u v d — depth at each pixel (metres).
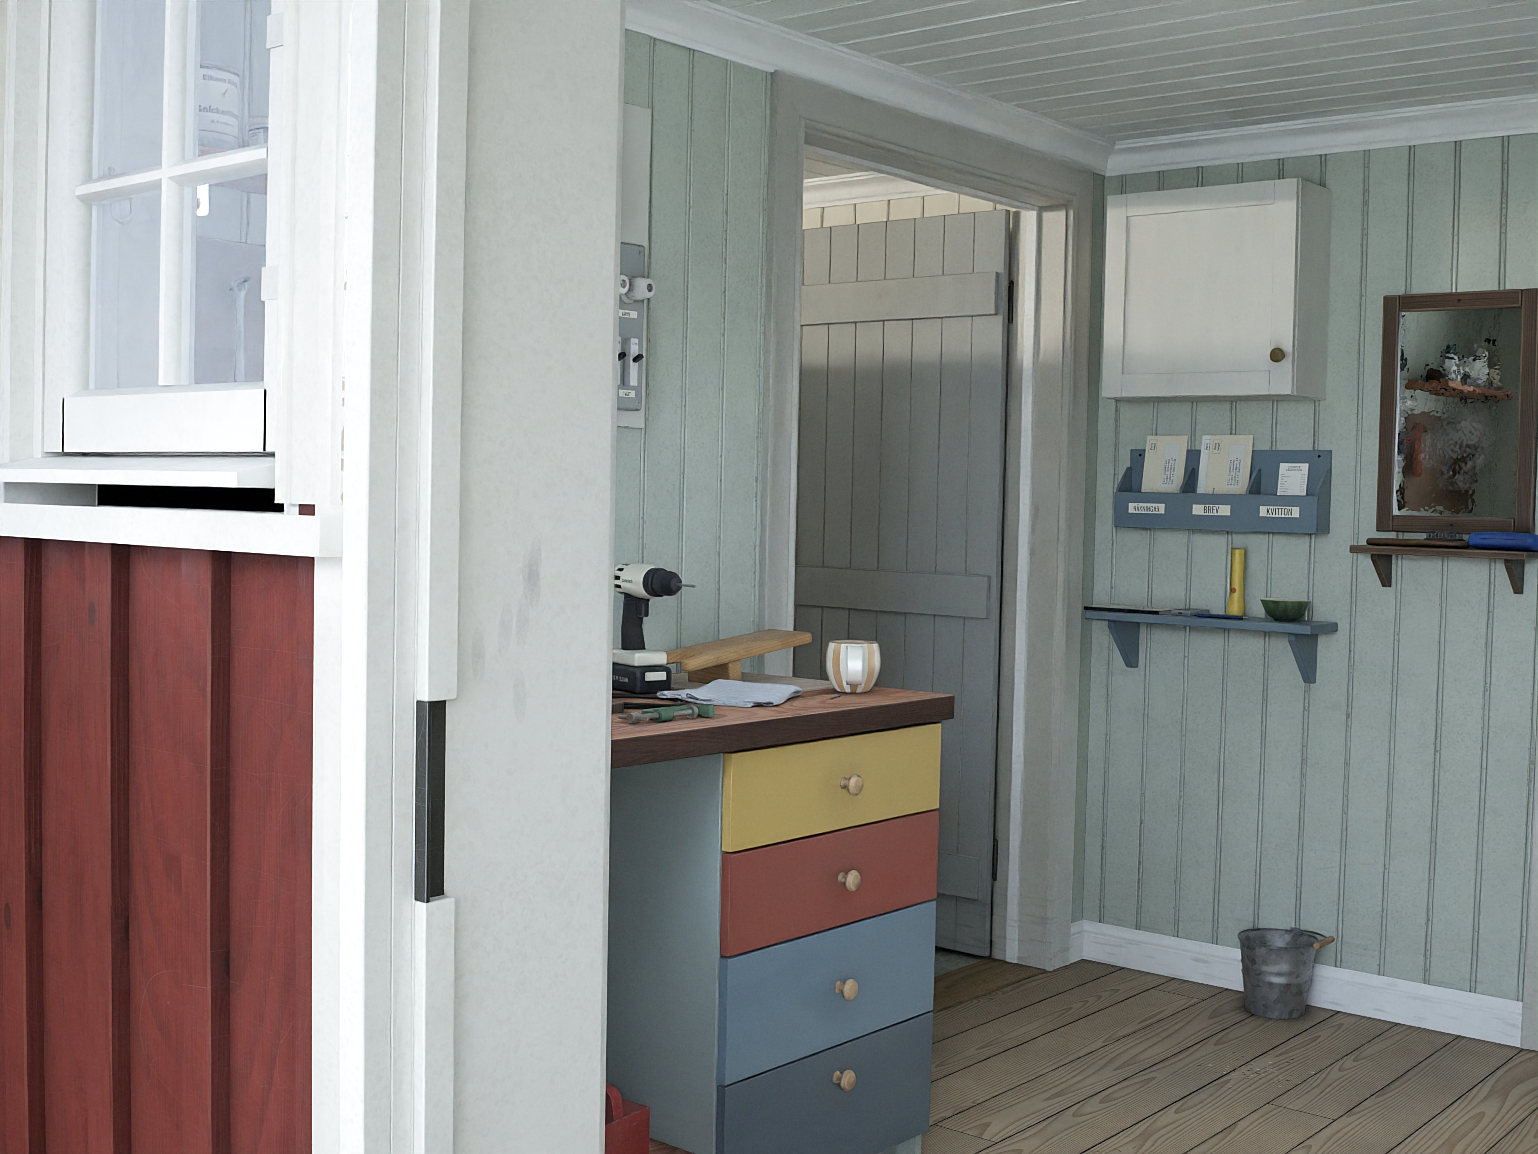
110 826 1.568
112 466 1.533
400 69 1.257
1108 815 4.563
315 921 1.350
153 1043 1.563
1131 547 4.506
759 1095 2.723
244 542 1.346
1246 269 4.082
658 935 2.738
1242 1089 3.582
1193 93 3.883
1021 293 4.482
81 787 1.635
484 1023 1.360
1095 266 4.519
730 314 3.444
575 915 1.431
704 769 2.669
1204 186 4.353
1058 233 4.408
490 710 1.352
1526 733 3.875
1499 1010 3.909
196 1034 1.480
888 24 3.386
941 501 4.619
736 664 3.089
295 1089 1.422
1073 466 4.449
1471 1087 3.605
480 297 1.325
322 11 1.331
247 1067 1.466
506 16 1.331
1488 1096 3.549
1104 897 4.575
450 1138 1.321
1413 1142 3.285
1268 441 4.260
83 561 1.624
